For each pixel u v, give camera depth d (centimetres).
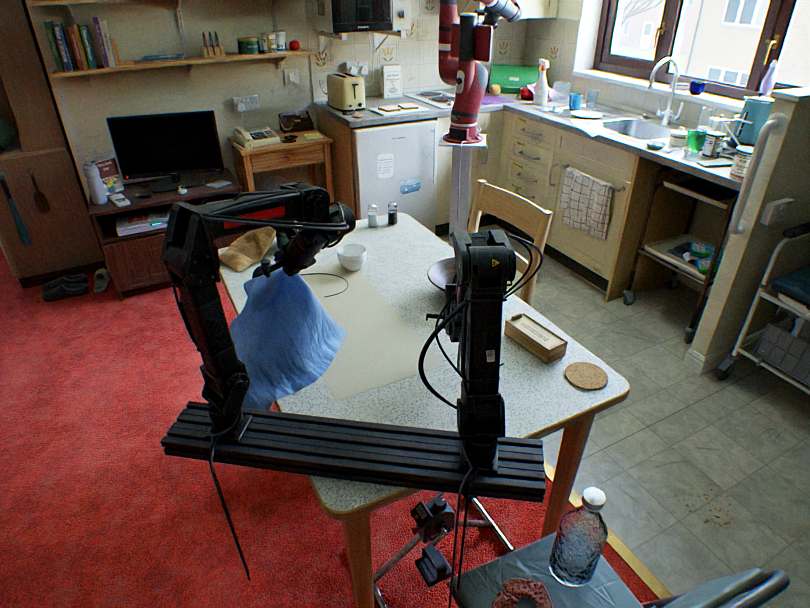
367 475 96.0
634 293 296.6
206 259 80.8
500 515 173.8
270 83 309.3
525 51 375.5
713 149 225.4
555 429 109.9
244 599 148.7
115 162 279.2
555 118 289.8
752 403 218.3
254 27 290.0
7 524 167.5
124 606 145.7
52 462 190.8
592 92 330.9
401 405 114.3
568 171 280.5
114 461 192.0
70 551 160.0
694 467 189.5
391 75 329.6
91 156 280.7
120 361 243.6
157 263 287.5
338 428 102.9
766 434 202.8
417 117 298.9
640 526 168.9
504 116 325.8
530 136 310.3
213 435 98.1
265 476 187.5
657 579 152.8
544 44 356.7
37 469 187.8
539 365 125.9
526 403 114.7
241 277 162.8
